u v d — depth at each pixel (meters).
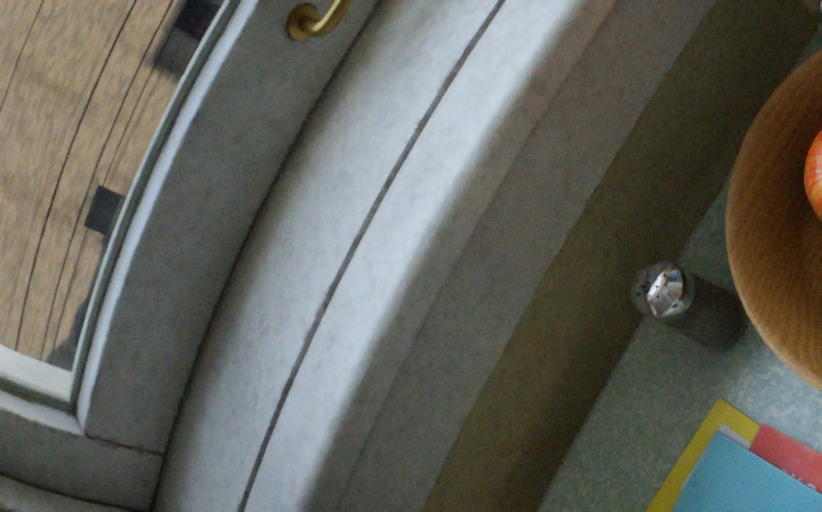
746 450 0.472
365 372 0.335
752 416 0.486
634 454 0.502
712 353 0.504
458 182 0.342
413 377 0.404
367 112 0.377
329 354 0.341
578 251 0.508
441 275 0.352
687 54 0.510
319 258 0.361
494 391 0.495
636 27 0.434
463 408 0.449
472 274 0.412
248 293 0.376
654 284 0.428
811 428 0.473
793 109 0.458
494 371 0.487
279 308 0.363
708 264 0.521
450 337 0.417
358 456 0.349
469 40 0.364
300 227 0.373
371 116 0.375
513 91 0.346
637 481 0.497
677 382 0.506
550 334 0.520
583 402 0.586
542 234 0.447
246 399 0.357
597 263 0.530
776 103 0.450
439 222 0.341
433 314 0.399
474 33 0.365
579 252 0.510
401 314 0.341
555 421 0.565
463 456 0.493
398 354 0.348
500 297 0.439
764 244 0.450
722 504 0.469
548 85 0.358
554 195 0.441
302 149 0.390
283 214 0.381
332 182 0.372
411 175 0.352
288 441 0.338
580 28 0.358
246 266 0.383
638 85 0.458
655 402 0.507
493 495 0.537
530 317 0.496
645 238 0.564
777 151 0.460
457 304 0.412
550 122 0.413
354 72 0.391
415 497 0.441
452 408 0.441
